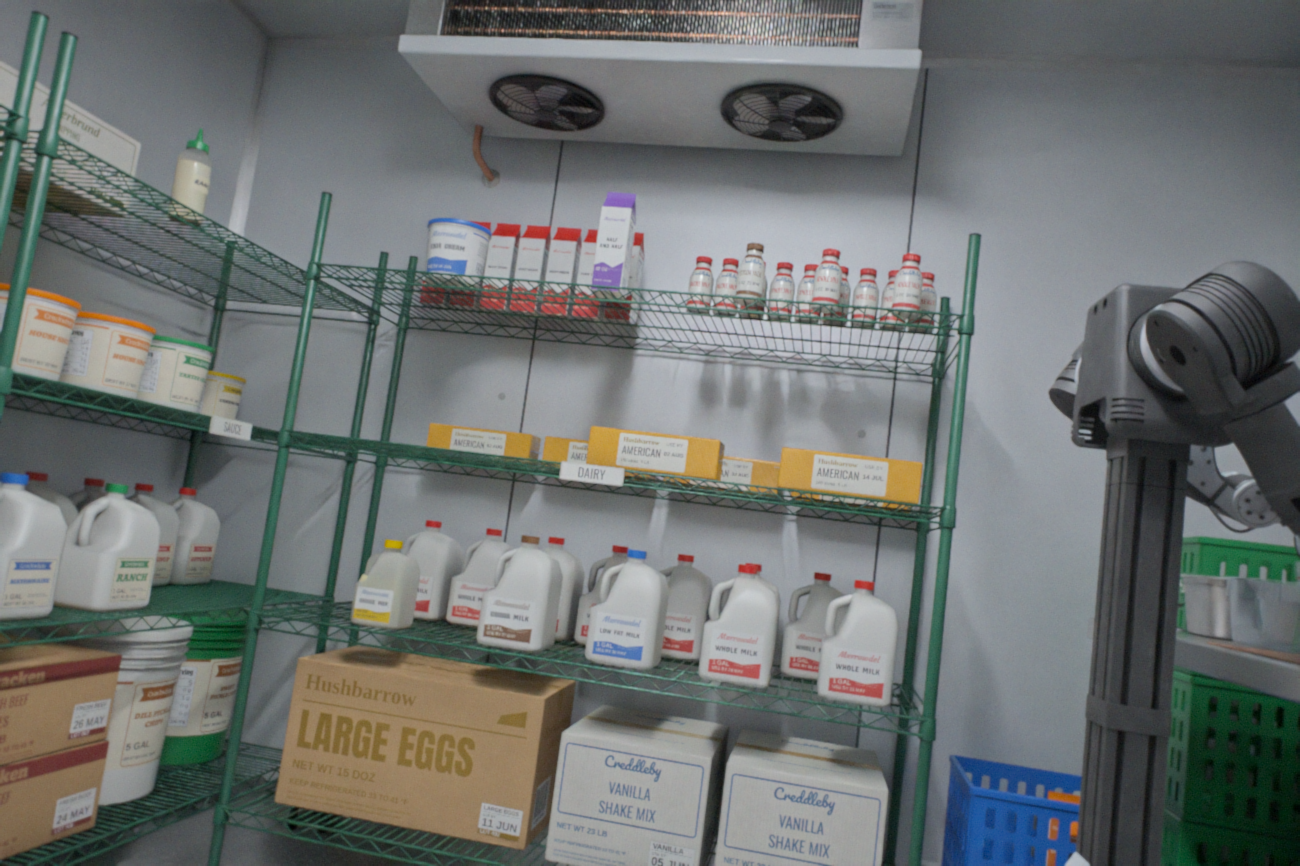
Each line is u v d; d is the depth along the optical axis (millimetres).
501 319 2629
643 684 2539
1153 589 981
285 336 2860
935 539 2451
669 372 2633
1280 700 1874
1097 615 1032
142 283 2578
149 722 2108
